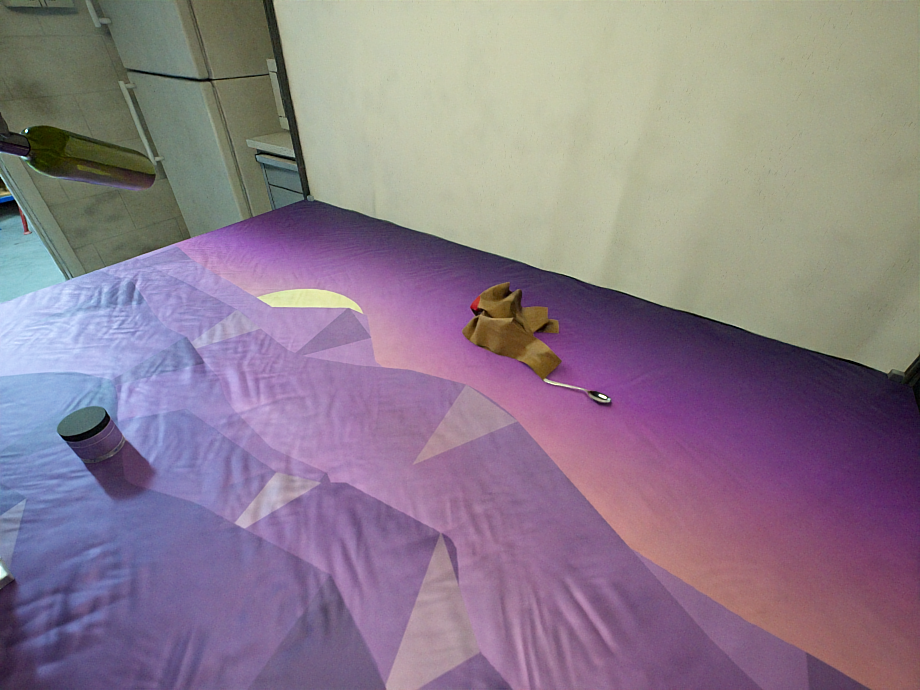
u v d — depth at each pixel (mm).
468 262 1263
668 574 565
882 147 741
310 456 701
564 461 705
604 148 991
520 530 608
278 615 516
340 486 658
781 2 720
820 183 811
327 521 612
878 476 696
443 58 1091
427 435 741
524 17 941
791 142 804
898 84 695
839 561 584
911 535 616
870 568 577
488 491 657
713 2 767
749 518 631
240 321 998
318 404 794
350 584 546
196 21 1563
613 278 1140
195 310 1030
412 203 1390
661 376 879
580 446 730
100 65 1844
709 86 830
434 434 743
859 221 806
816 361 930
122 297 1068
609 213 1054
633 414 792
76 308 1025
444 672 475
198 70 1615
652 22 826
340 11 1187
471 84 1086
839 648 502
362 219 1506
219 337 948
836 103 745
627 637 506
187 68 1626
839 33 702
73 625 502
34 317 992
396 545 587
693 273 1019
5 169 1711
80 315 1002
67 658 477
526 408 798
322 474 674
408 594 538
